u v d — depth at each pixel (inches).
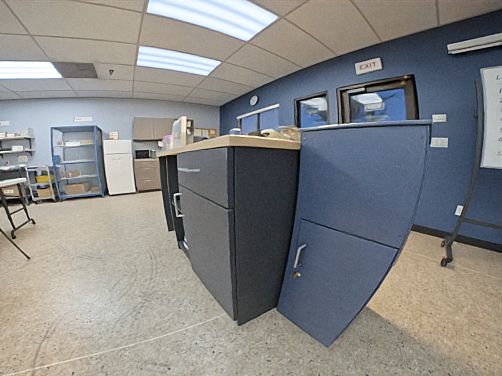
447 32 25.51
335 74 70.62
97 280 29.56
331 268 16.49
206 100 154.04
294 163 19.52
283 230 21.10
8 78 45.06
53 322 14.96
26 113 77.46
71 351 11.26
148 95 125.68
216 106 174.49
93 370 9.63
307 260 19.36
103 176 123.57
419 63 38.71
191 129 158.72
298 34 51.84
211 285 25.68
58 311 17.59
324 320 16.83
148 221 72.11
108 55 56.94
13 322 11.71
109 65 66.66
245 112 140.75
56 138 98.28
